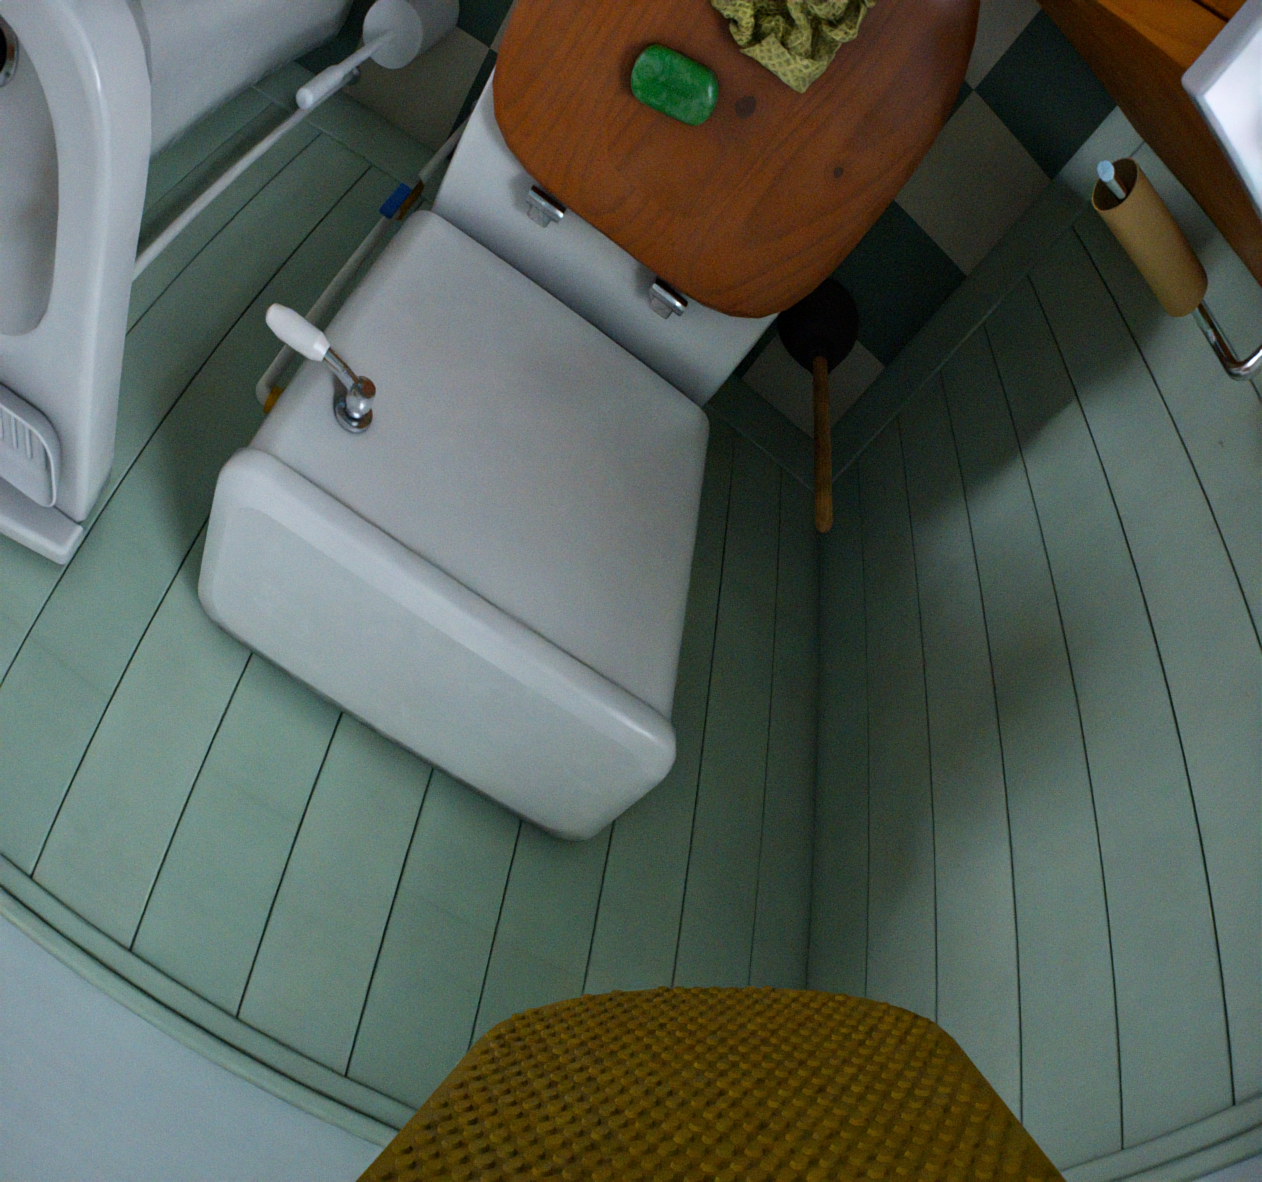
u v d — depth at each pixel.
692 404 0.885
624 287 0.842
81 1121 0.421
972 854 0.716
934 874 0.752
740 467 1.234
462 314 0.741
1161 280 0.452
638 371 0.857
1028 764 0.698
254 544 0.567
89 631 0.584
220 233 0.860
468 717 0.649
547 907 0.727
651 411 0.836
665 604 0.715
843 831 0.914
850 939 0.819
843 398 1.339
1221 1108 0.371
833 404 1.351
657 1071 0.133
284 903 0.592
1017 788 0.699
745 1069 0.132
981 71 0.944
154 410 0.711
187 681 0.623
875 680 0.983
